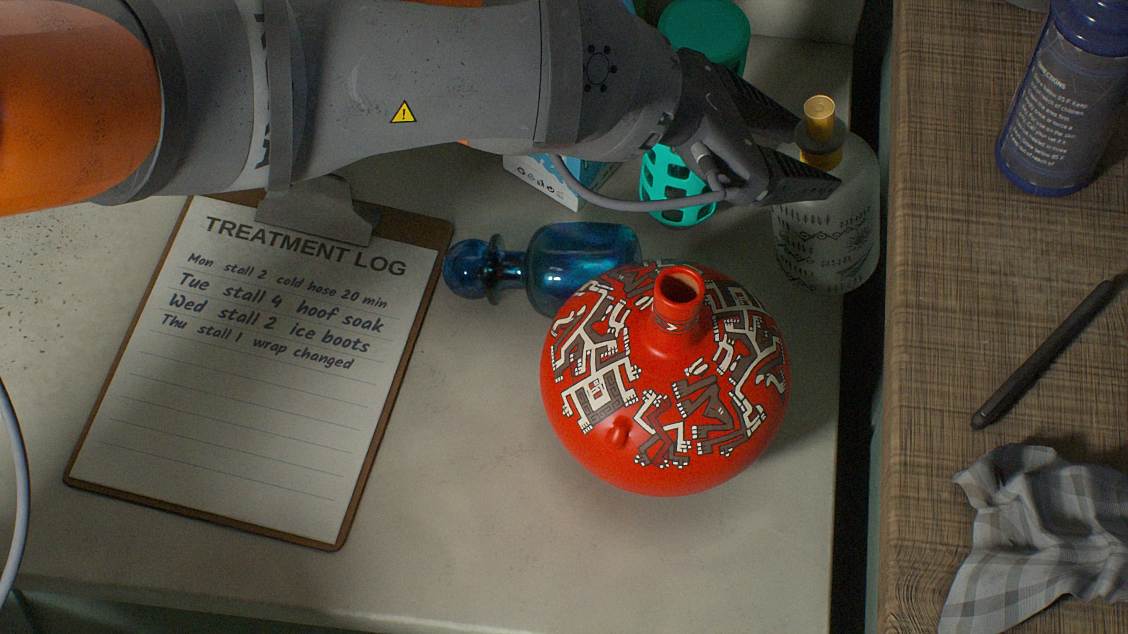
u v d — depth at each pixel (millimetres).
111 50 953
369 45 1061
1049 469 1075
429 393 1496
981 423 1100
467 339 1523
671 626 1395
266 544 1423
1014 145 1179
